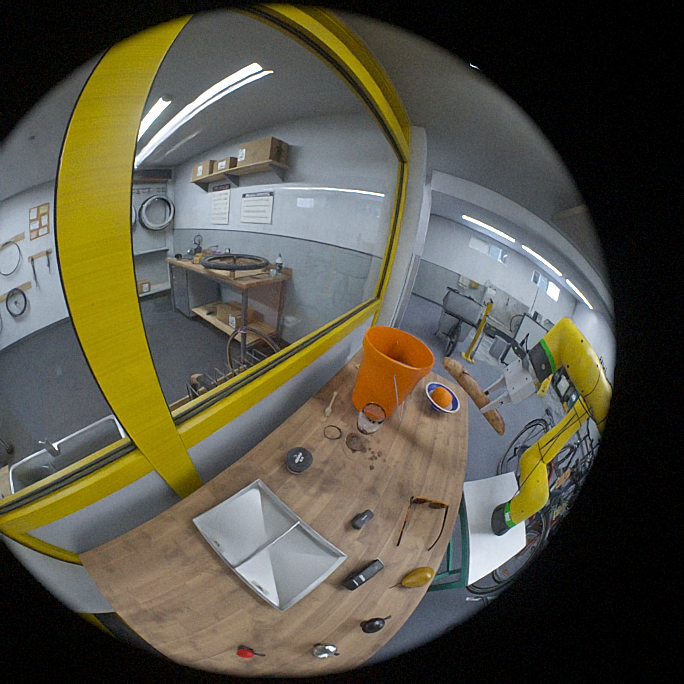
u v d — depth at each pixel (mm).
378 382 597
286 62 405
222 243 2624
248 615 146
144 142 1421
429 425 646
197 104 885
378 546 300
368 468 514
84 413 1252
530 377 235
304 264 1935
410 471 488
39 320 1992
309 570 262
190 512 366
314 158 1392
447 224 4282
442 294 5250
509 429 1310
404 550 270
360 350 1083
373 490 449
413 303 5005
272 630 107
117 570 155
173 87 542
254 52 298
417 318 3998
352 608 150
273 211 1919
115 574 141
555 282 1860
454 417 671
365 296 1648
